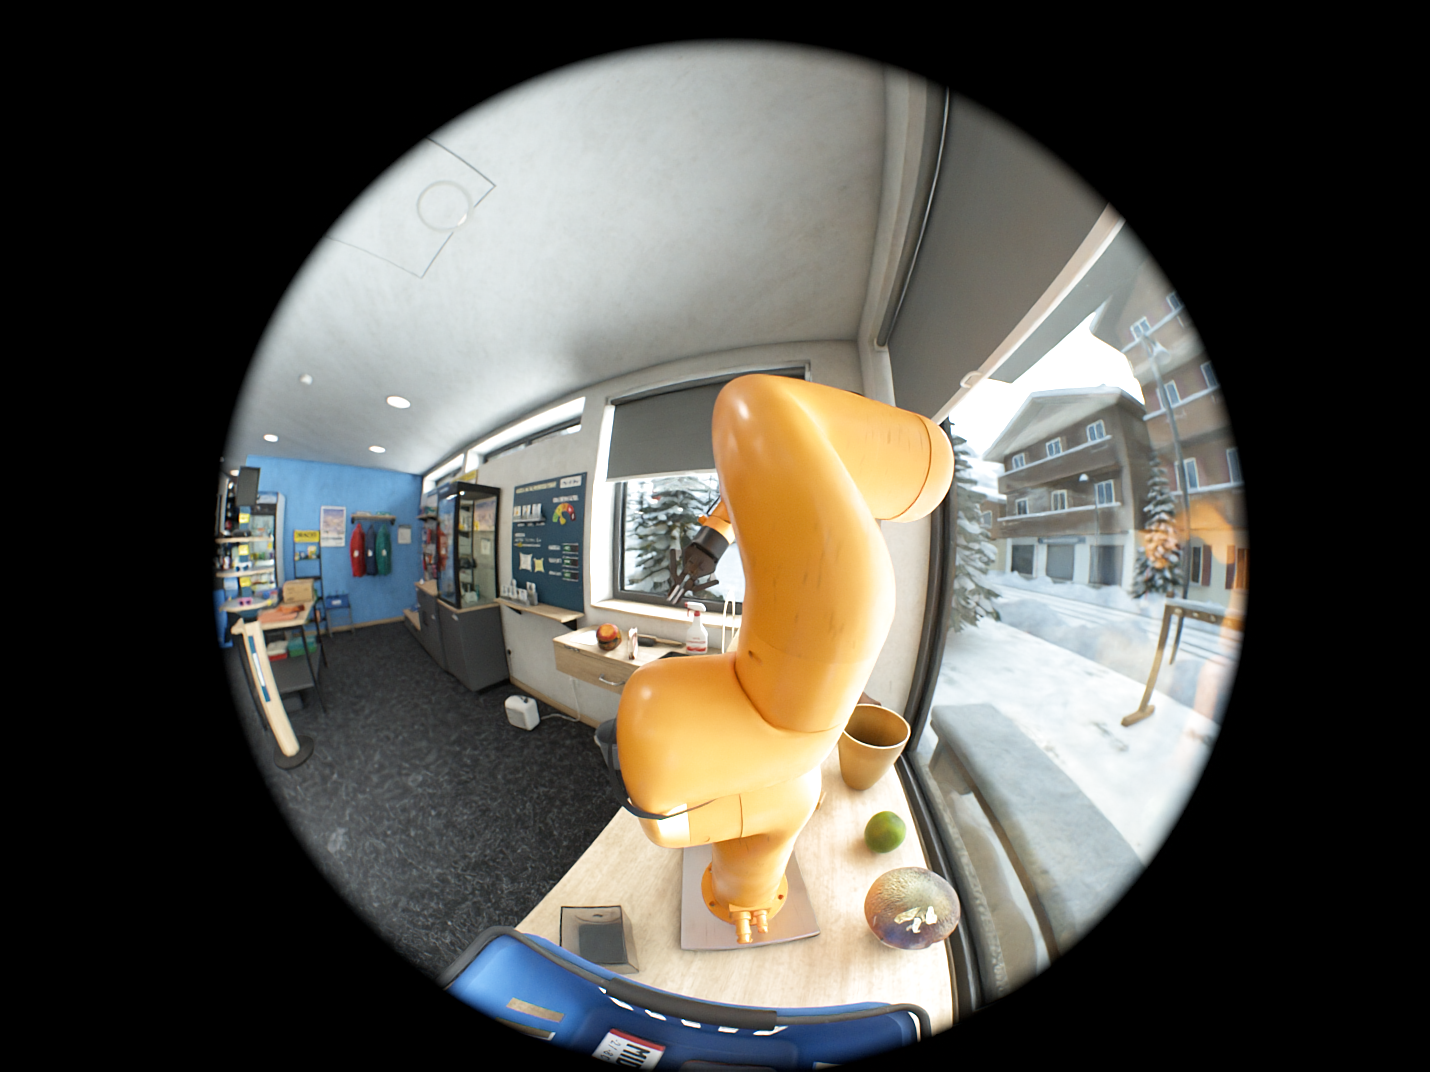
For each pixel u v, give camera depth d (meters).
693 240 0.545
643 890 0.197
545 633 1.631
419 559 2.668
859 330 0.913
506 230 0.313
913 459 0.128
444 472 2.533
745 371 1.215
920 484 0.135
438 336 0.627
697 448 1.317
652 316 0.921
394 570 2.287
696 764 0.104
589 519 1.456
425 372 0.815
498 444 2.016
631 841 0.280
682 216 0.445
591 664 1.081
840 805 0.362
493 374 1.093
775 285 0.747
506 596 1.543
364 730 0.574
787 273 0.680
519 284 0.569
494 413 1.552
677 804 0.108
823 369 1.054
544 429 1.857
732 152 0.222
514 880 0.389
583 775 1.089
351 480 1.462
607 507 1.576
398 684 1.172
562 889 0.163
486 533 1.812
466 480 1.973
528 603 1.473
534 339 0.919
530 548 1.626
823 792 0.379
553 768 1.078
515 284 0.561
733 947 0.119
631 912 0.158
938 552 0.758
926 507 0.146
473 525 1.901
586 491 1.459
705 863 0.249
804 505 0.090
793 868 0.238
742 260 0.635
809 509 0.089
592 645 1.143
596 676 1.077
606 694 1.484
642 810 0.105
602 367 1.272
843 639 0.098
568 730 1.437
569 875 0.190
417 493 2.595
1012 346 0.210
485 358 0.933
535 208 0.281
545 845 0.610
